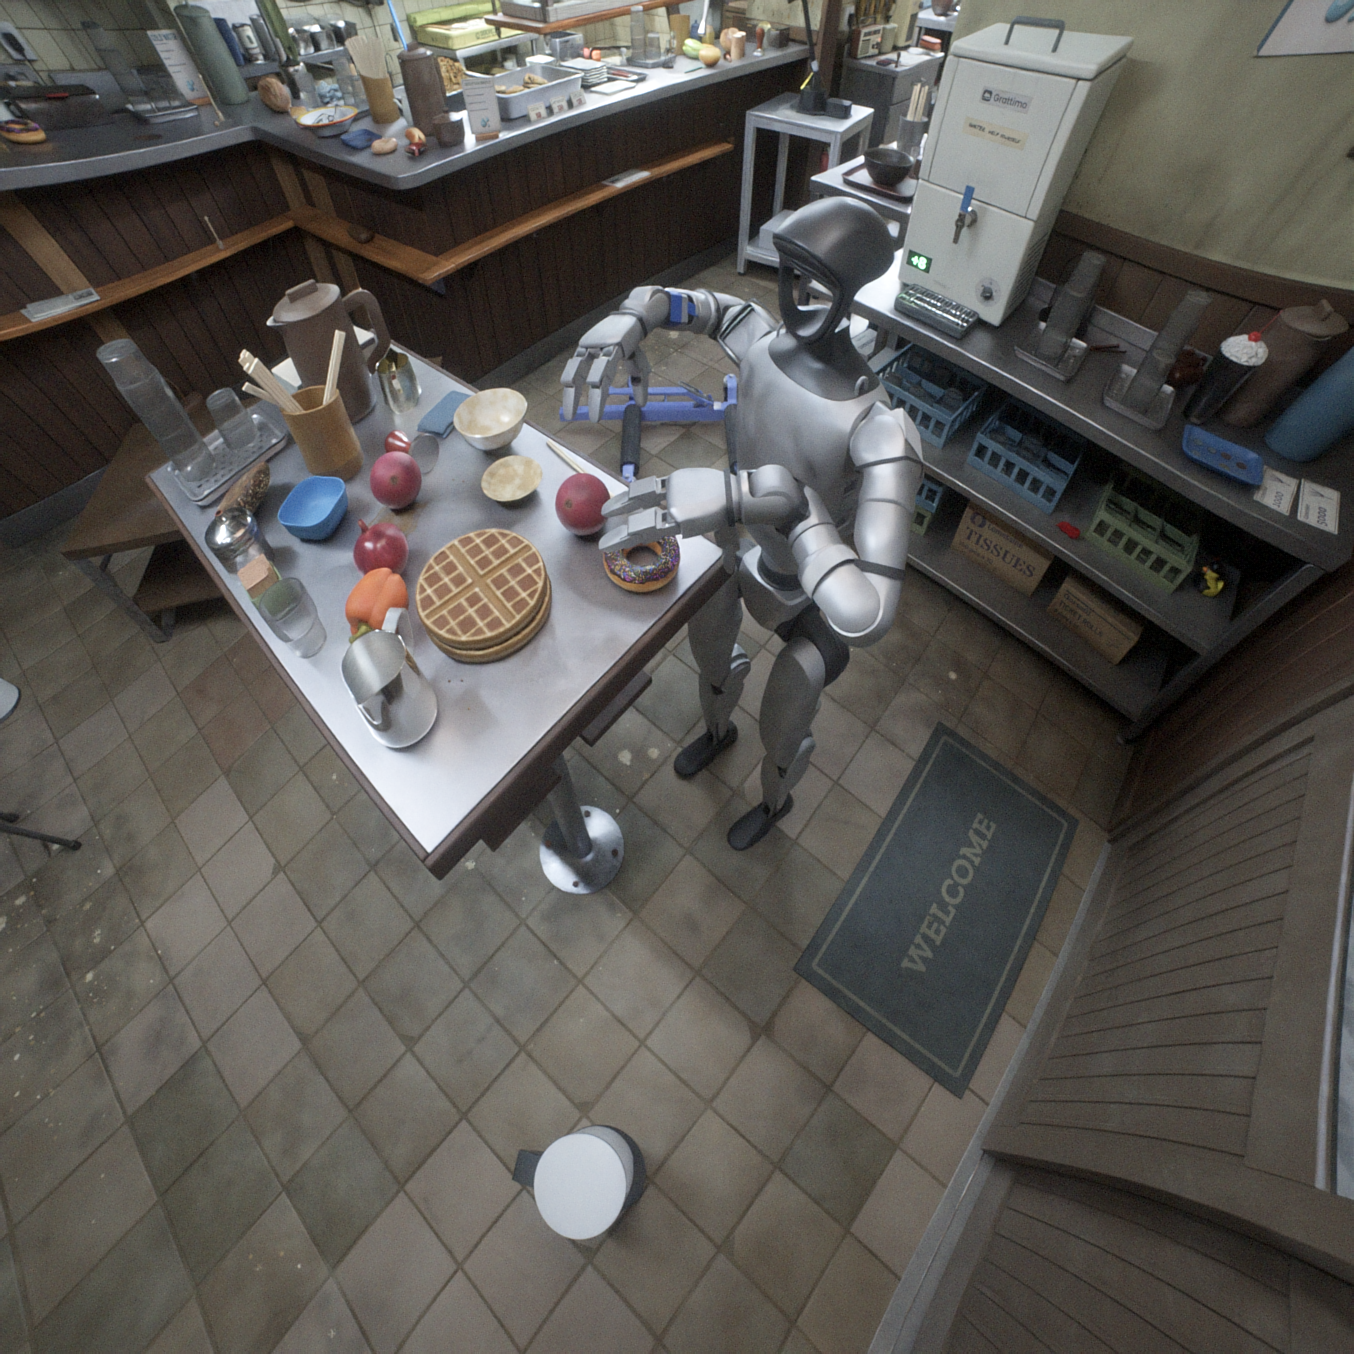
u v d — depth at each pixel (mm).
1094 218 1361
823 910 1522
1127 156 1254
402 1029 1366
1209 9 1091
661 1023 1391
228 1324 1075
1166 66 1151
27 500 2159
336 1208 1166
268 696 1832
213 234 2194
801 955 1463
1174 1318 693
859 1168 1219
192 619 1996
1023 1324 867
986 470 1646
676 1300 1097
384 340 1034
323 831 1614
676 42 2430
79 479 2251
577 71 2007
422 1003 1400
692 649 1339
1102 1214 858
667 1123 1278
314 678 770
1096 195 1331
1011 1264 966
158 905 1488
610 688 780
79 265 1961
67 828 1595
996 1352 886
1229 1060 764
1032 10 1221
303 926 1481
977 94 1137
